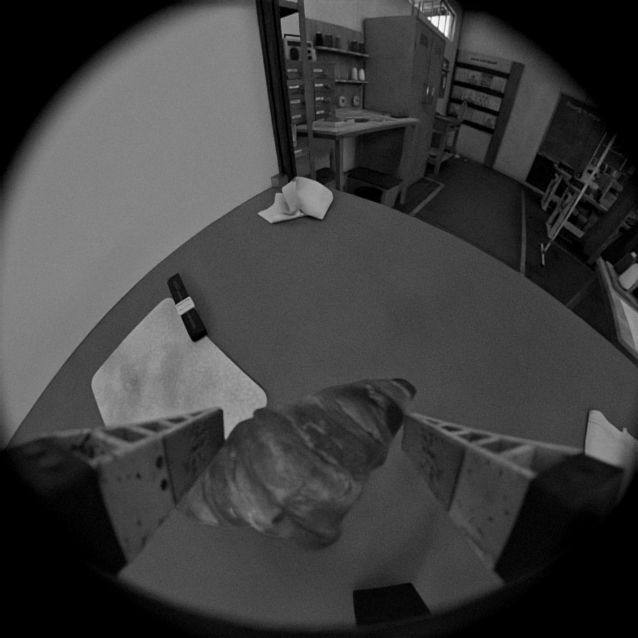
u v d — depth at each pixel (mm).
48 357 278
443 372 300
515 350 307
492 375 289
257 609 127
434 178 2551
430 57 1044
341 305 373
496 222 1977
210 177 461
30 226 173
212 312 377
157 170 342
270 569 164
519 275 404
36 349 248
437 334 335
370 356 322
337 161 1031
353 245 455
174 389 296
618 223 797
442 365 306
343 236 473
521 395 264
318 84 883
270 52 301
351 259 431
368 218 511
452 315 353
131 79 178
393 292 384
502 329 331
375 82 1276
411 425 89
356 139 1805
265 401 288
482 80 2031
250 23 231
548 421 231
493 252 1676
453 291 381
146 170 322
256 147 506
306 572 162
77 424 248
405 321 351
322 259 434
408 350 324
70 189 211
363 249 447
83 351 338
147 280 441
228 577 152
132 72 170
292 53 703
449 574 141
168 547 165
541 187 2684
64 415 254
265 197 600
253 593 141
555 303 357
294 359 325
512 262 1609
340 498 69
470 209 2096
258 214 545
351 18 779
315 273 414
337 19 744
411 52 908
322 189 484
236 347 338
